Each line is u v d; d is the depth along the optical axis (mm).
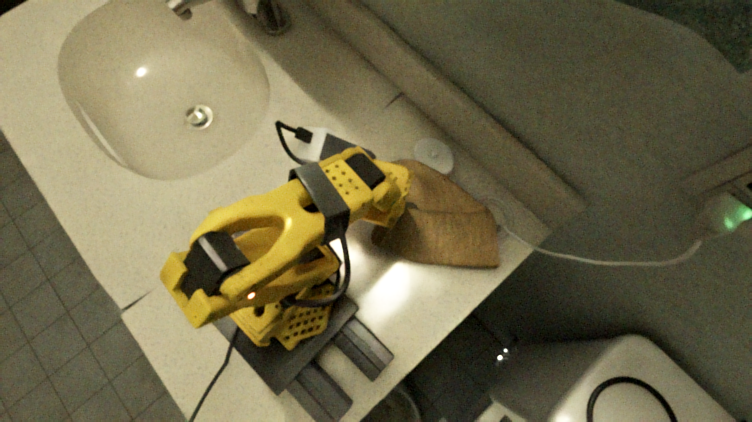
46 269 1391
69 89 656
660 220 394
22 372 1282
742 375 453
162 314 514
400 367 488
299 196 291
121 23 729
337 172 303
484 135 510
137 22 745
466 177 568
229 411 475
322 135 380
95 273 533
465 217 527
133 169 645
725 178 305
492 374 1255
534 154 480
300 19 666
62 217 560
